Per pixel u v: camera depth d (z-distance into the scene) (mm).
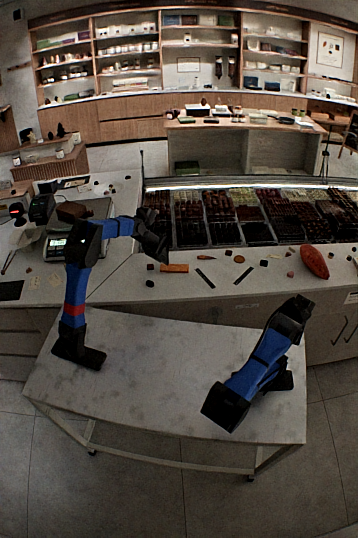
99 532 1114
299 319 749
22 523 1074
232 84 4424
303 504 1197
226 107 3122
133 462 1461
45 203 1560
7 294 1225
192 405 876
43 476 1342
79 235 874
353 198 1968
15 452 1431
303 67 4035
